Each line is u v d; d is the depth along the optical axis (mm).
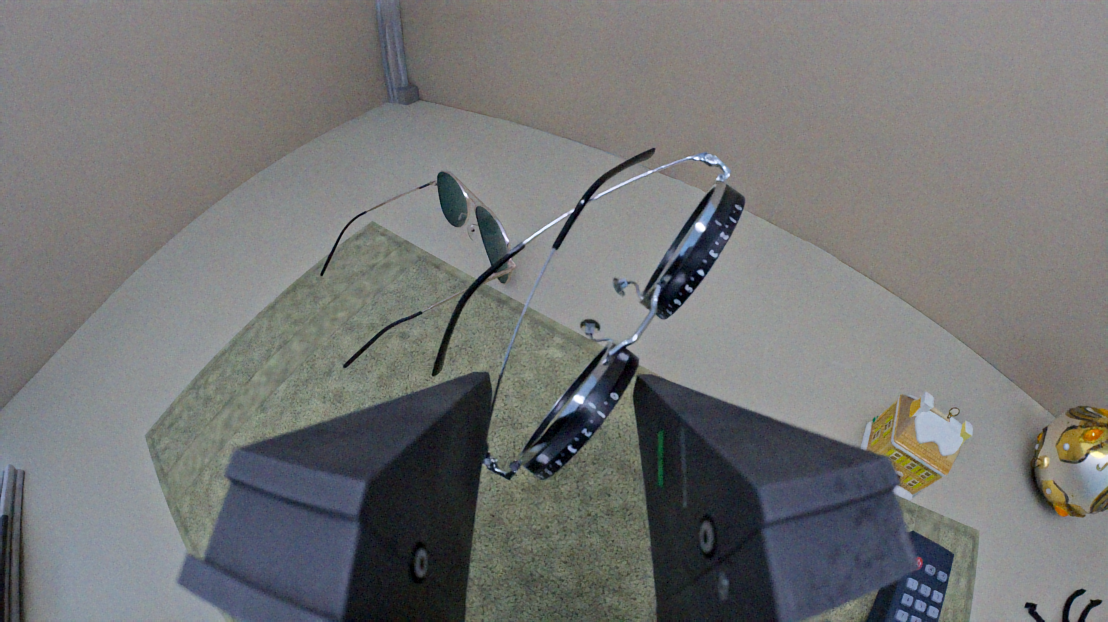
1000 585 112
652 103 377
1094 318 134
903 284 304
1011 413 210
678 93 352
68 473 127
